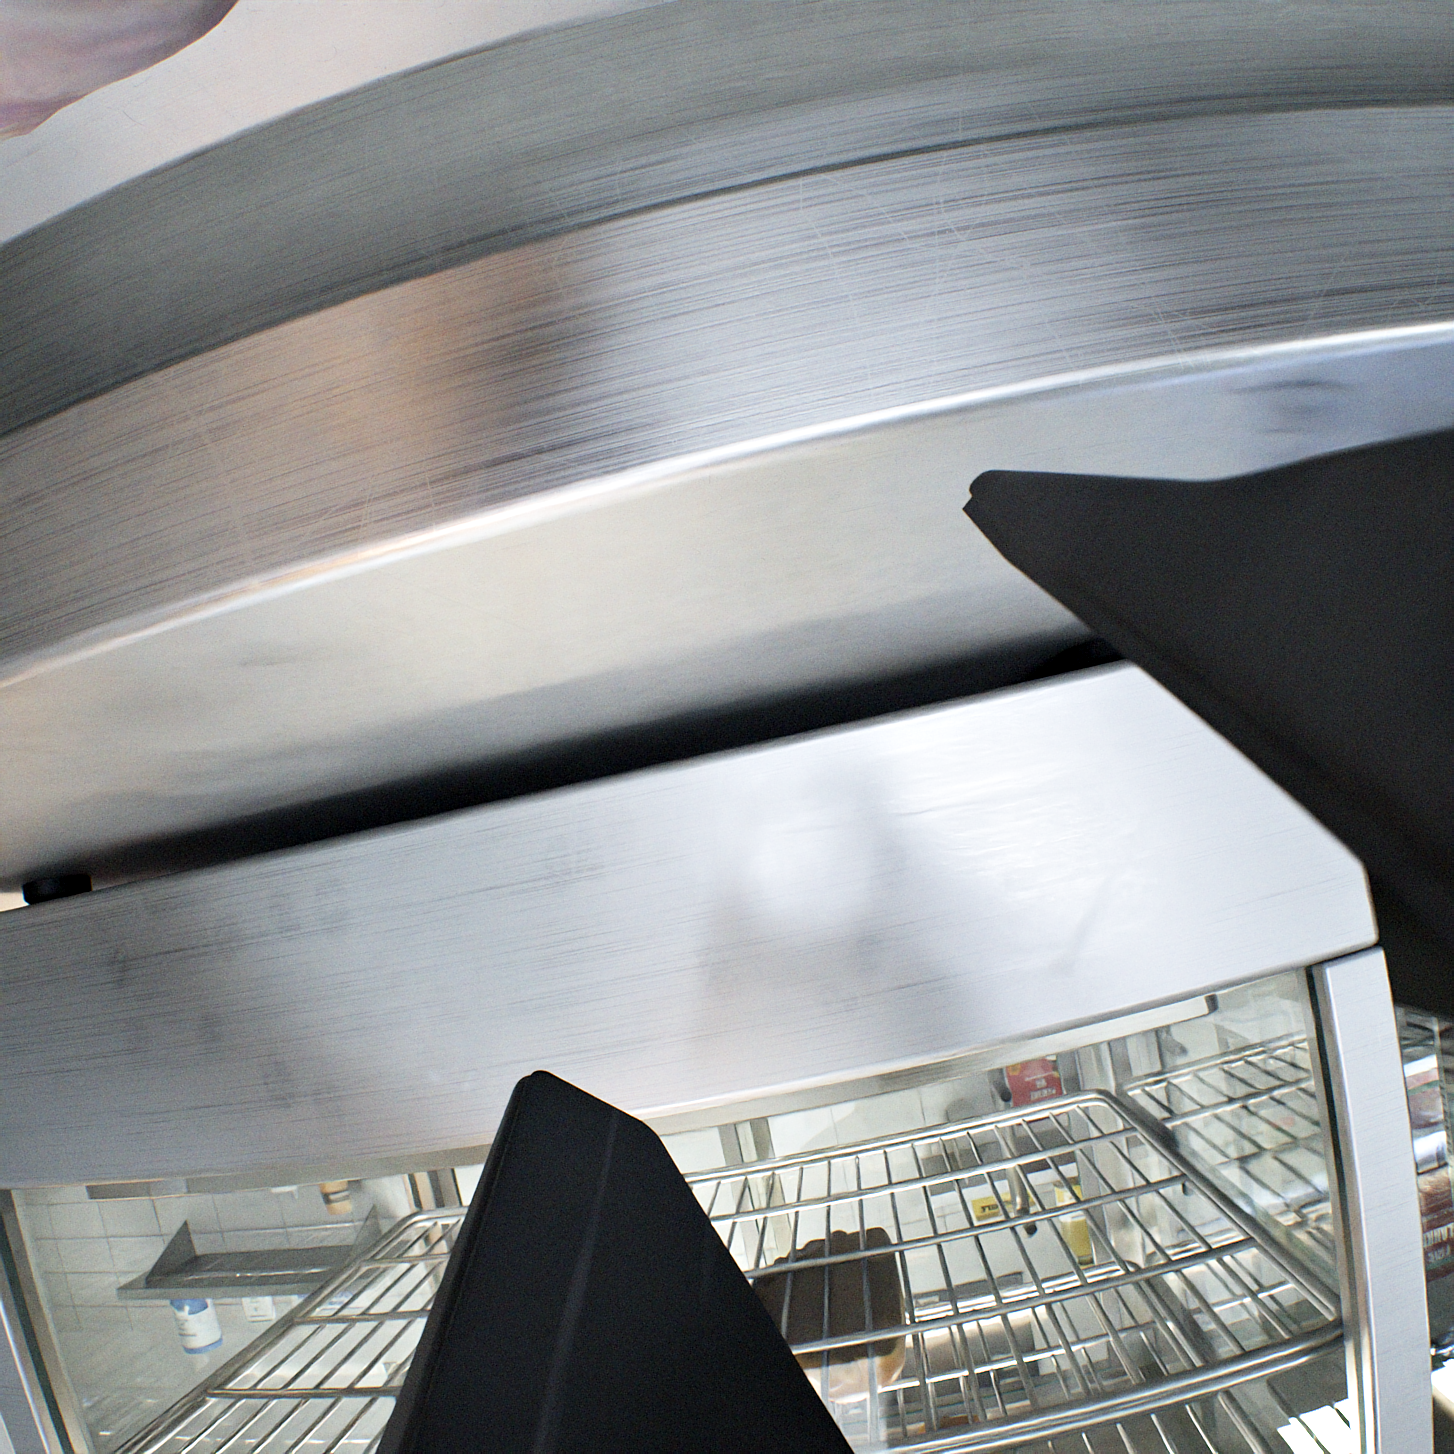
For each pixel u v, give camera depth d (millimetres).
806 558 162
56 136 97
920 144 130
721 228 121
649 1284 68
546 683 212
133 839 299
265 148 141
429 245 136
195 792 244
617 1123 80
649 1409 60
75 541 126
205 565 123
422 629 154
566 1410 57
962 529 163
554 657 191
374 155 139
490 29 104
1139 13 130
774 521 140
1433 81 125
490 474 120
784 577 171
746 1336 69
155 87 96
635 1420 59
